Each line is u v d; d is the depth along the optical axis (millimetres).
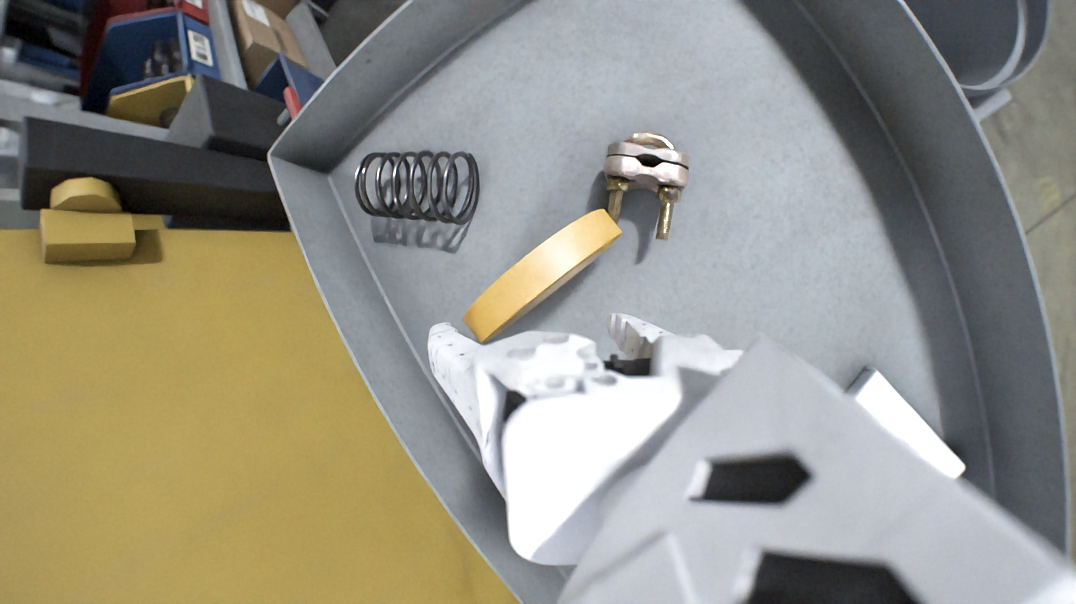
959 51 315
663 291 241
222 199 254
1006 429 146
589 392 53
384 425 341
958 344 173
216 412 195
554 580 280
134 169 166
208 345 212
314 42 838
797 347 217
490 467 85
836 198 195
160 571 112
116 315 153
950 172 138
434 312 293
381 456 315
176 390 174
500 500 290
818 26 176
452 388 97
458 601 277
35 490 80
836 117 186
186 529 137
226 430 195
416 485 331
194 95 233
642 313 247
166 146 196
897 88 146
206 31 456
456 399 96
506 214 265
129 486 121
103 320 144
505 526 274
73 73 719
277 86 757
